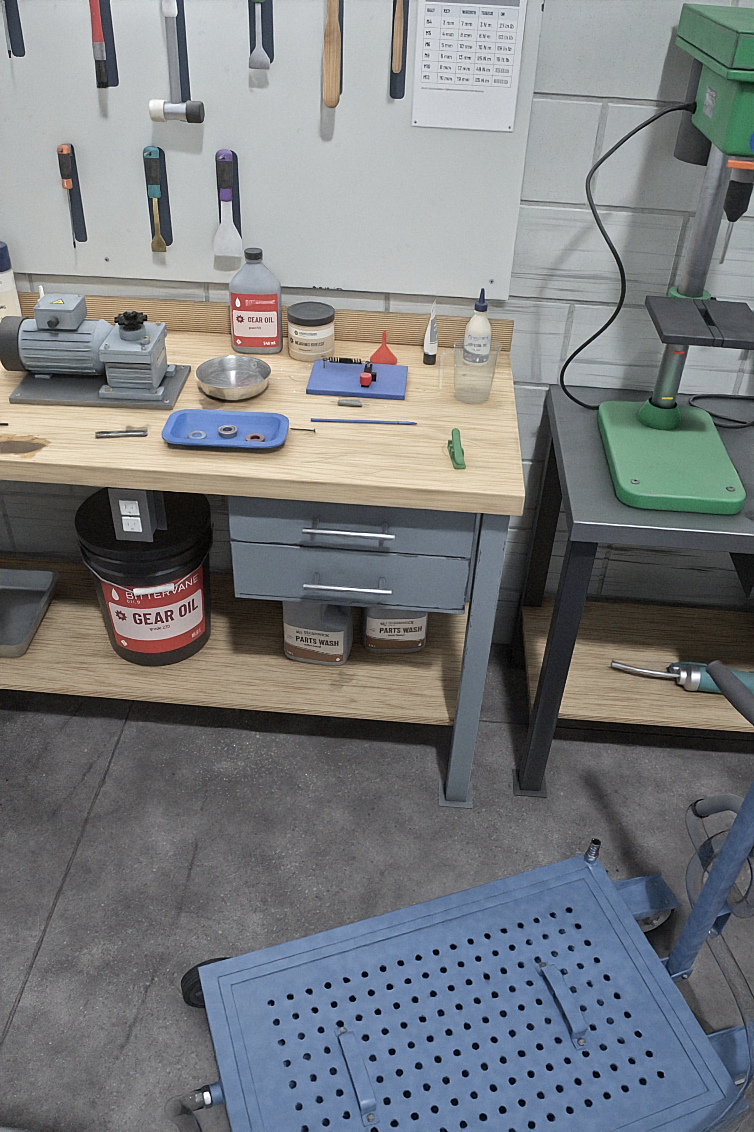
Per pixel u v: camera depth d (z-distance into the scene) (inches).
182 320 79.39
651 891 71.53
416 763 87.30
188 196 72.51
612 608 93.55
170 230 74.33
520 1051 62.83
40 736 88.20
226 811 82.03
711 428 72.88
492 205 71.21
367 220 72.68
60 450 63.15
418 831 81.06
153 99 66.20
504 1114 55.81
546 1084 57.34
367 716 80.80
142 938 71.85
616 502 66.09
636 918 69.06
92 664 84.32
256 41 64.12
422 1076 57.53
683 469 67.53
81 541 76.85
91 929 72.27
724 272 73.90
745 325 61.57
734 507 64.76
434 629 89.98
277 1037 59.20
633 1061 62.45
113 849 78.34
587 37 64.17
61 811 81.28
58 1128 60.35
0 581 92.13
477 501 61.15
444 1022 60.40
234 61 66.08
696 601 95.37
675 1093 57.05
